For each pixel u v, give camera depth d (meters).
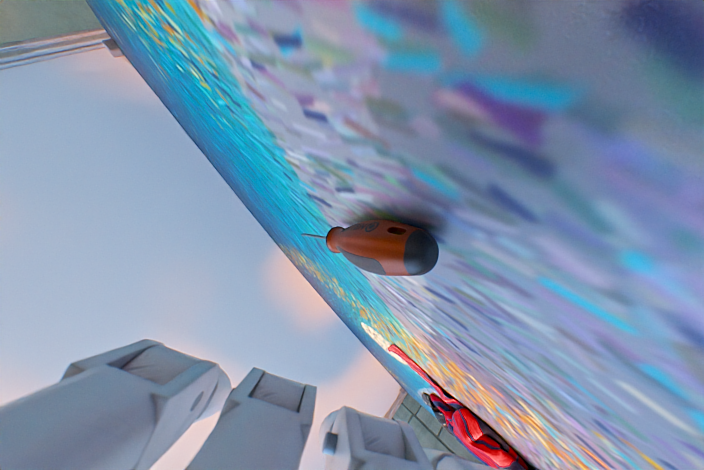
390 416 0.823
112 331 0.363
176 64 0.173
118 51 0.335
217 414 0.474
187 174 0.420
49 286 0.315
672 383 0.052
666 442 0.066
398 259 0.075
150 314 0.396
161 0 0.114
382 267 0.081
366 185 0.097
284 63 0.079
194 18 0.103
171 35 0.139
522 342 0.090
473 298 0.095
